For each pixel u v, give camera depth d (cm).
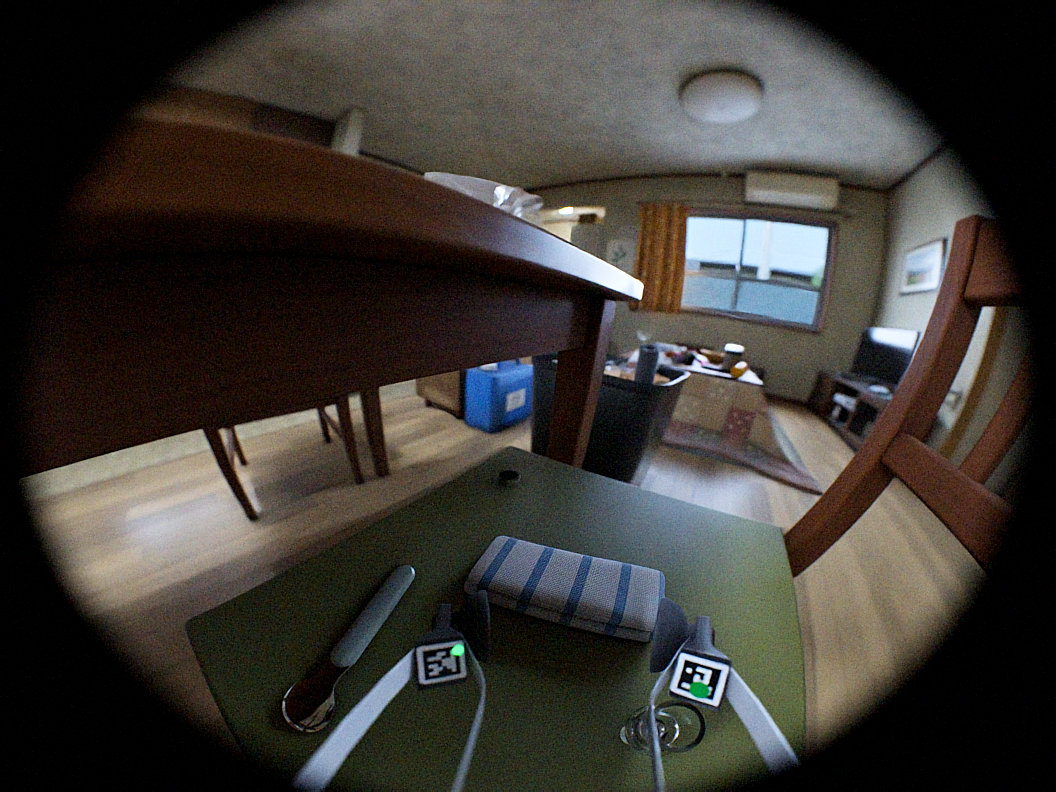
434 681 6.6
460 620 10.1
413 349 15.6
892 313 126.8
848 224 141.8
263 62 59.7
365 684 9.2
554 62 92.3
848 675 19.9
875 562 44.5
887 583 36.4
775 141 118.0
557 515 26.2
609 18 56.2
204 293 6.8
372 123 148.4
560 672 11.3
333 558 17.9
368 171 6.2
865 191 121.1
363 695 8.5
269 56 57.1
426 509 25.5
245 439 96.9
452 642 7.8
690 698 5.2
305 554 52.4
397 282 13.4
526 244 13.3
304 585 14.8
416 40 71.9
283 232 5.8
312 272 9.9
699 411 135.8
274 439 101.4
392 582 16.1
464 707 8.9
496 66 97.3
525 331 24.3
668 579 18.2
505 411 131.6
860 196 125.7
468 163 233.4
